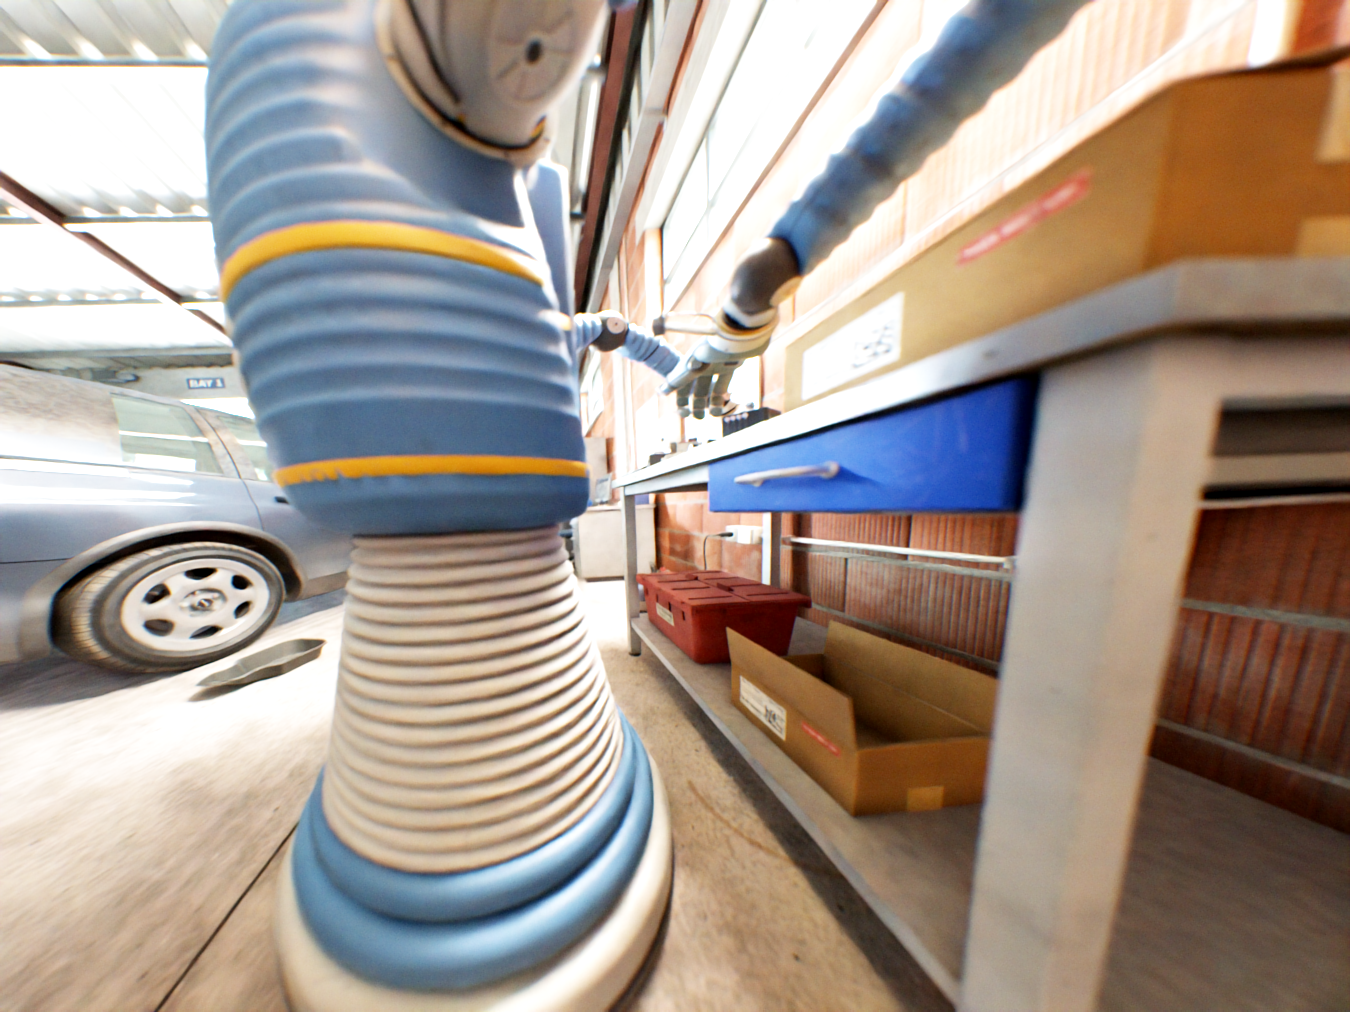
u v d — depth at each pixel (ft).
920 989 1.214
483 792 1.156
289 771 2.416
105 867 1.786
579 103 8.769
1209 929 0.975
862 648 1.914
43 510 3.094
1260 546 1.383
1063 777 0.674
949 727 1.510
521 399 1.002
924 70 0.809
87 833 1.992
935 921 1.021
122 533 3.540
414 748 1.175
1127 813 0.666
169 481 4.023
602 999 1.102
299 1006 1.107
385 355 0.869
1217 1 1.376
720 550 5.455
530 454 1.065
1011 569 2.121
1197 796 1.389
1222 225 0.553
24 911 1.595
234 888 1.654
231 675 3.778
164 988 1.306
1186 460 0.563
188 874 1.731
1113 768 0.649
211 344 17.748
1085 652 0.633
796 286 1.255
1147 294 0.497
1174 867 1.136
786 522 3.975
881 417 0.939
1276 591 1.360
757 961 1.307
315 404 0.904
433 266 0.854
